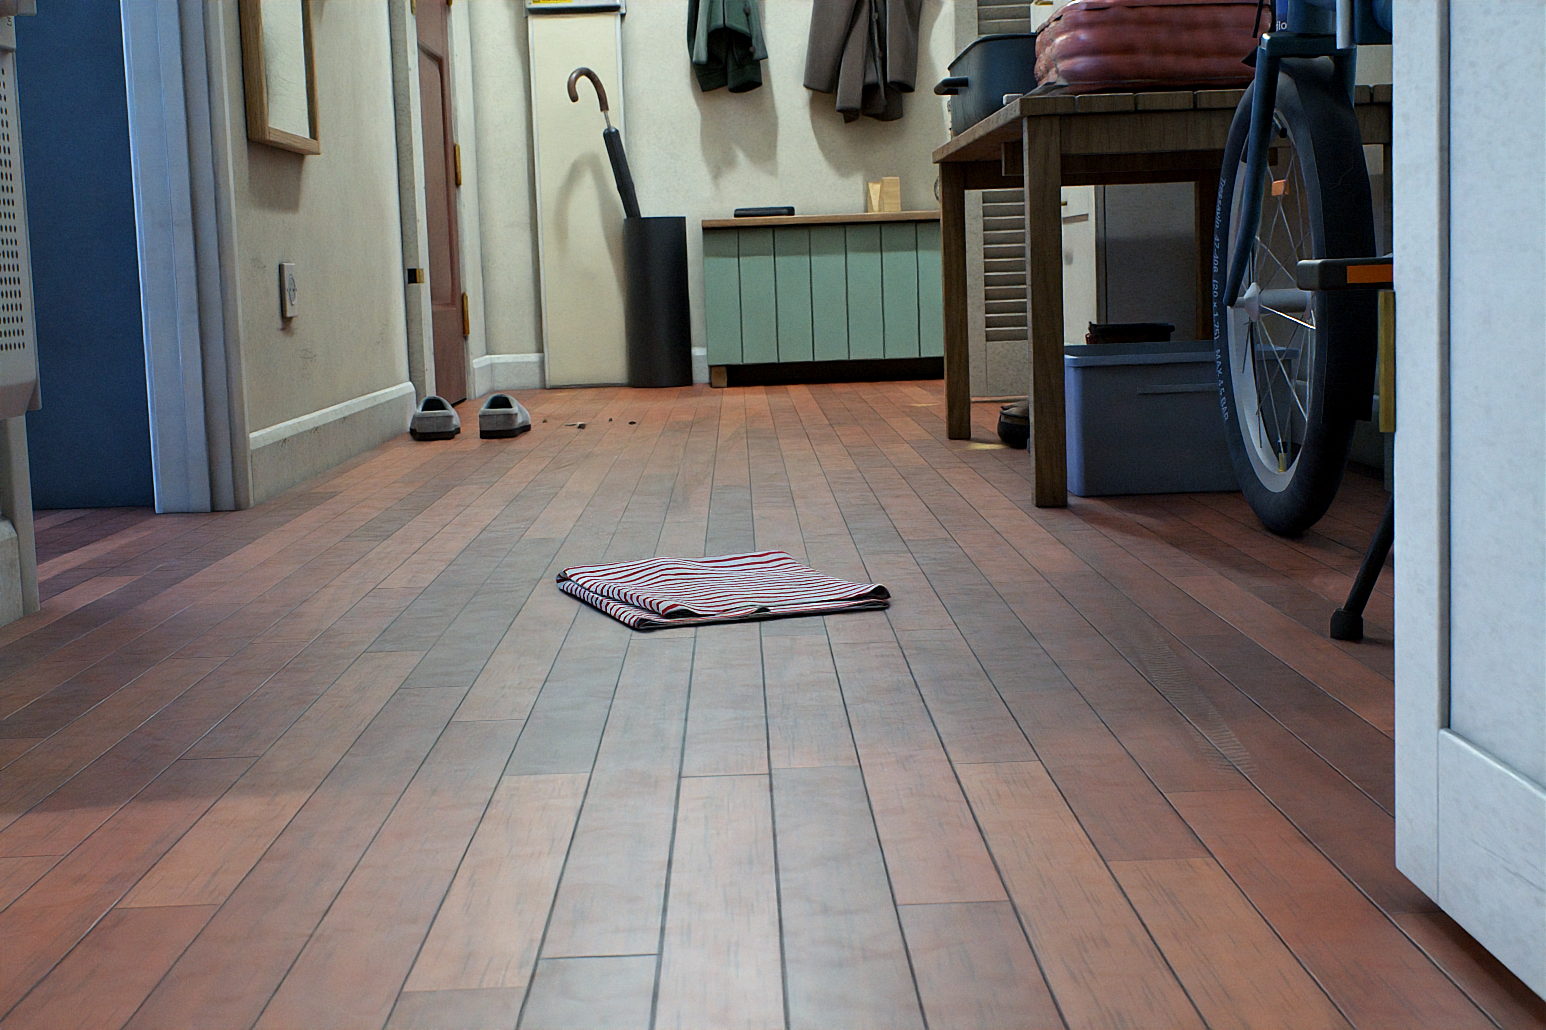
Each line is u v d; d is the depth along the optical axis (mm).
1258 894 1016
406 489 3187
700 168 5962
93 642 1882
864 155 5966
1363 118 2618
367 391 4065
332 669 1706
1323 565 2075
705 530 2541
